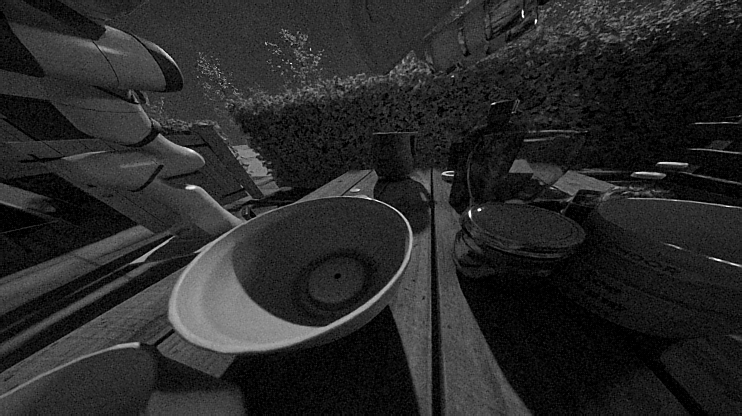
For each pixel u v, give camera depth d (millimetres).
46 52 211
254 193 2275
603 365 103
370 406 98
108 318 170
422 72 1178
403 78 1224
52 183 2851
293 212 186
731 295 75
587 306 128
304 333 110
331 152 1940
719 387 91
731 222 106
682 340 110
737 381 92
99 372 76
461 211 296
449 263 190
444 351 118
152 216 1495
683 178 559
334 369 115
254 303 127
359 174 633
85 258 1355
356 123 1630
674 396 94
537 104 1187
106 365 76
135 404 87
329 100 1488
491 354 113
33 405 66
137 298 190
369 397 101
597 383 97
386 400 99
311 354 124
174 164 467
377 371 112
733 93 794
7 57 198
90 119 317
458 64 165
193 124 2644
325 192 474
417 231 254
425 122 1432
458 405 95
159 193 459
